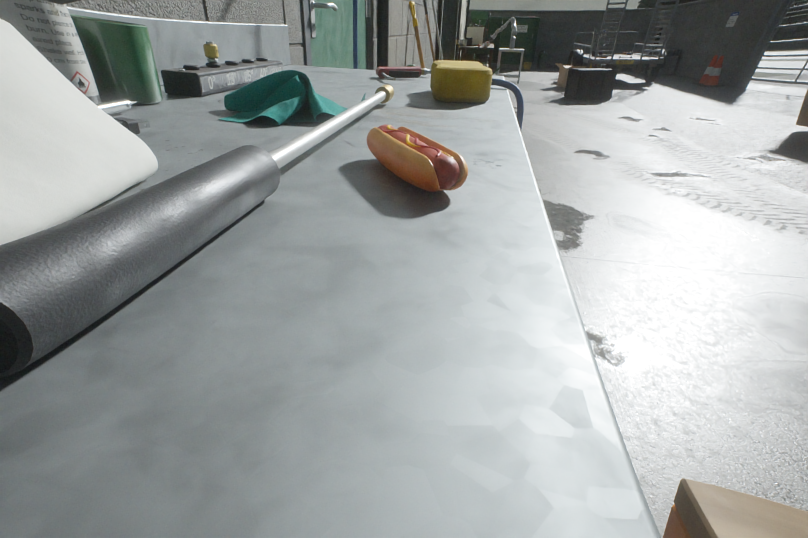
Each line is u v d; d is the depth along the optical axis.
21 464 0.141
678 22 11.941
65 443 0.146
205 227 0.247
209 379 0.170
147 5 0.904
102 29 0.609
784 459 1.283
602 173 3.681
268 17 1.369
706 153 4.338
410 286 0.234
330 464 0.139
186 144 0.478
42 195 0.265
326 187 0.373
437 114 0.707
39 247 0.174
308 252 0.266
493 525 0.124
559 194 3.182
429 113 0.713
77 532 0.124
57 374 0.172
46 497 0.132
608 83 7.502
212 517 0.124
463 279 0.243
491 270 0.253
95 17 0.712
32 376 0.171
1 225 0.240
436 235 0.294
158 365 0.176
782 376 1.569
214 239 0.277
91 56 0.621
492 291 0.233
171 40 0.862
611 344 1.667
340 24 2.052
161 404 0.159
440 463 0.140
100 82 0.634
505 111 0.750
